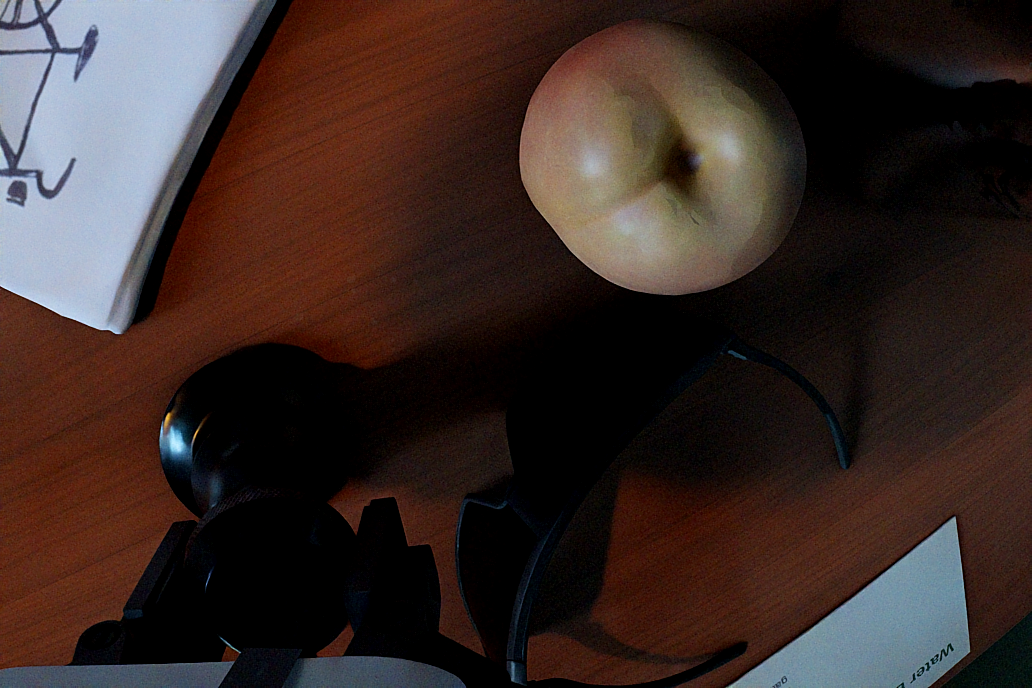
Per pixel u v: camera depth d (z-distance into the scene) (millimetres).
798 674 380
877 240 331
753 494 341
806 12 294
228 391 245
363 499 282
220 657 191
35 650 252
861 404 350
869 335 342
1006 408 390
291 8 234
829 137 303
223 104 235
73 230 219
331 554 178
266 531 172
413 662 123
